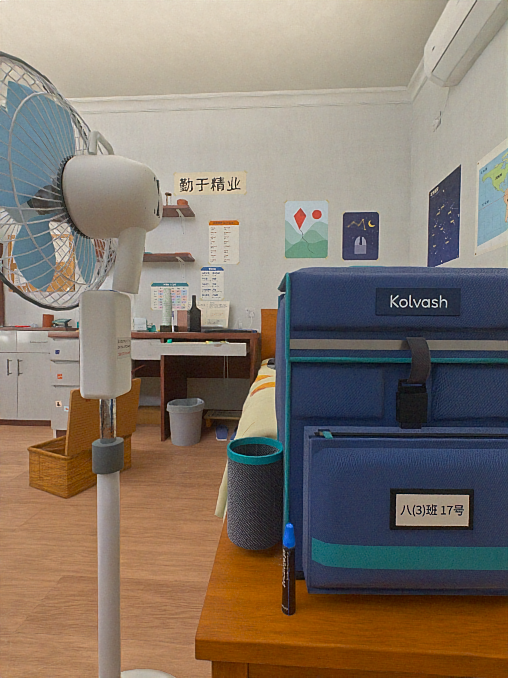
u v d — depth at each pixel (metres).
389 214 2.663
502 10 1.517
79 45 2.207
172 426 2.142
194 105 2.709
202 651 0.333
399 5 1.923
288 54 2.269
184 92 2.638
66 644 0.783
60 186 0.459
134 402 1.749
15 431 2.407
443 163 2.138
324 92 2.603
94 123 2.779
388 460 0.349
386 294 0.377
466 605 0.375
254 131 2.705
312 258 2.708
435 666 0.320
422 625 0.349
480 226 1.750
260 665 0.352
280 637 0.334
